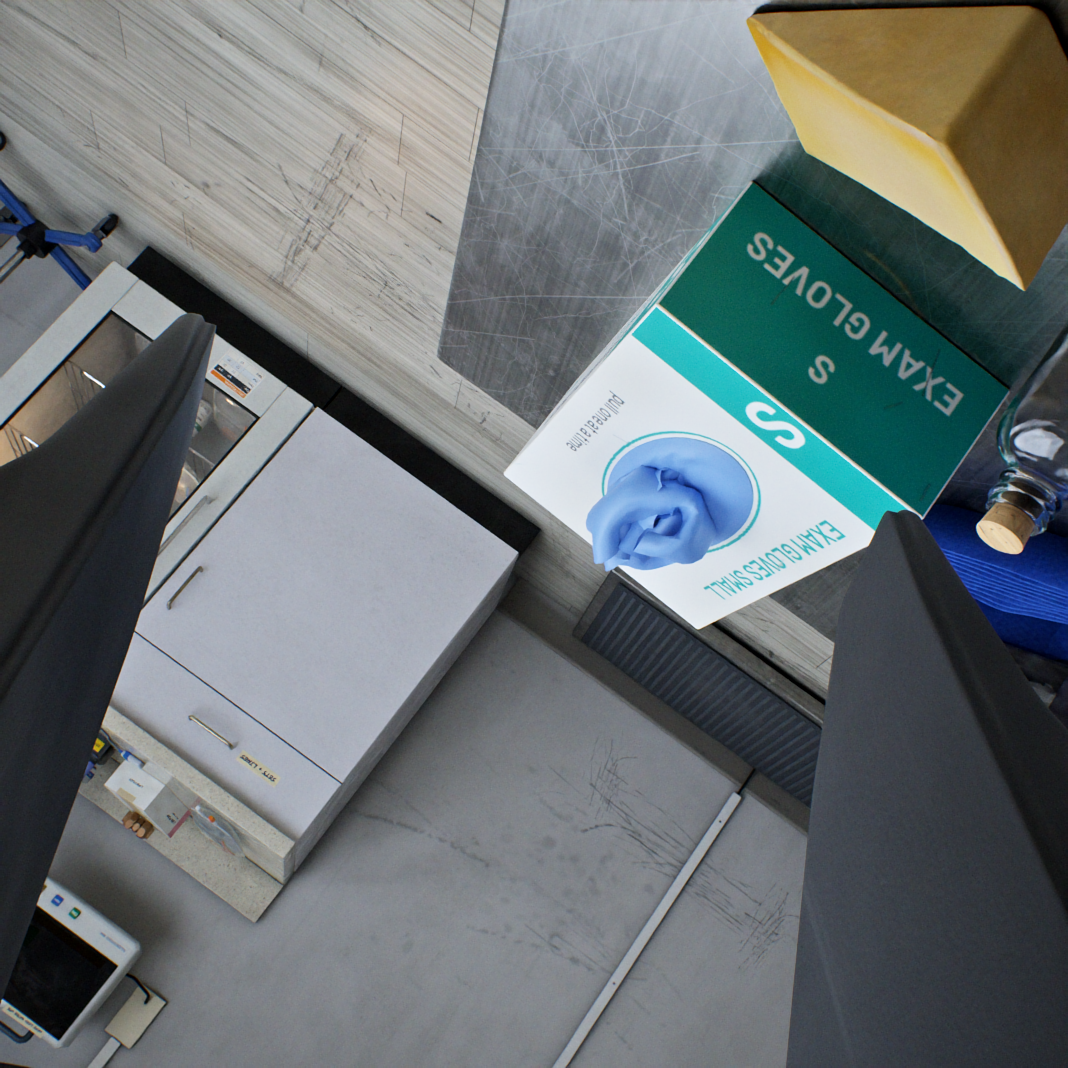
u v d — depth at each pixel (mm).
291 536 3606
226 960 3774
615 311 773
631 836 3982
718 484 689
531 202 741
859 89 498
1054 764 122
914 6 513
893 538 148
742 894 3978
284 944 3801
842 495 637
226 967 3770
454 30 2399
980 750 123
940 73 484
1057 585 681
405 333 3358
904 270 618
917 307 631
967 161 469
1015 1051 110
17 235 3944
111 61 3187
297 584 3576
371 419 3798
